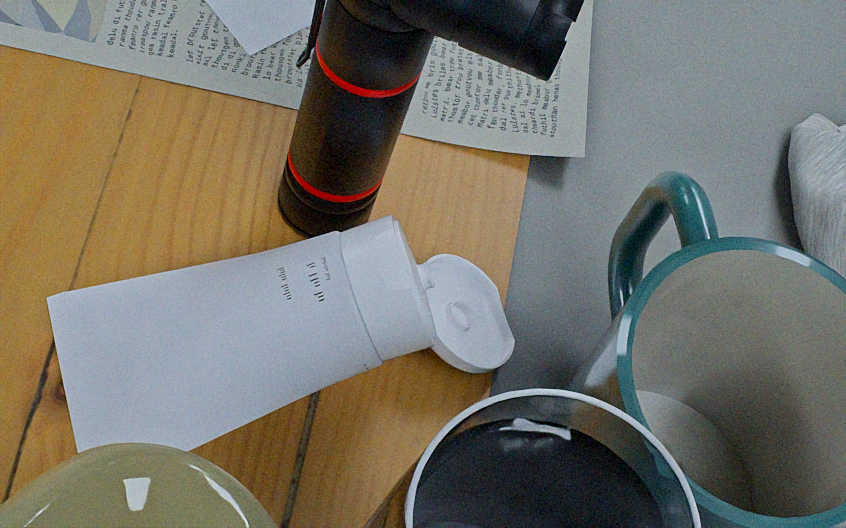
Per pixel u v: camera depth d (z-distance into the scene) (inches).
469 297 18.84
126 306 17.42
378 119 16.67
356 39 15.51
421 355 18.56
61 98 19.12
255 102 19.73
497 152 20.20
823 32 22.65
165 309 17.13
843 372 16.31
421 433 18.07
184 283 17.28
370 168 17.61
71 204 18.45
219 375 16.64
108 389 17.10
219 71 19.81
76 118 19.03
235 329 16.62
